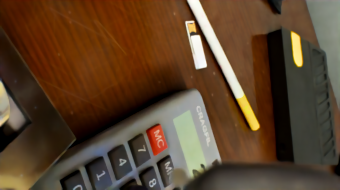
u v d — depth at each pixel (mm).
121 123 266
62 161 222
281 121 450
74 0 263
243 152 395
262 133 431
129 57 294
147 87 303
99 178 235
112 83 277
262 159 422
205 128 317
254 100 428
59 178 219
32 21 236
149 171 264
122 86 284
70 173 224
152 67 311
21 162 164
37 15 240
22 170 164
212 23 387
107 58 277
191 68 350
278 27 504
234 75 387
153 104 298
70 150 234
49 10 247
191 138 303
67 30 255
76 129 249
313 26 603
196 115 311
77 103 252
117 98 279
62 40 251
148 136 270
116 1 292
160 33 325
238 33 424
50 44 243
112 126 265
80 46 261
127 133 258
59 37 249
